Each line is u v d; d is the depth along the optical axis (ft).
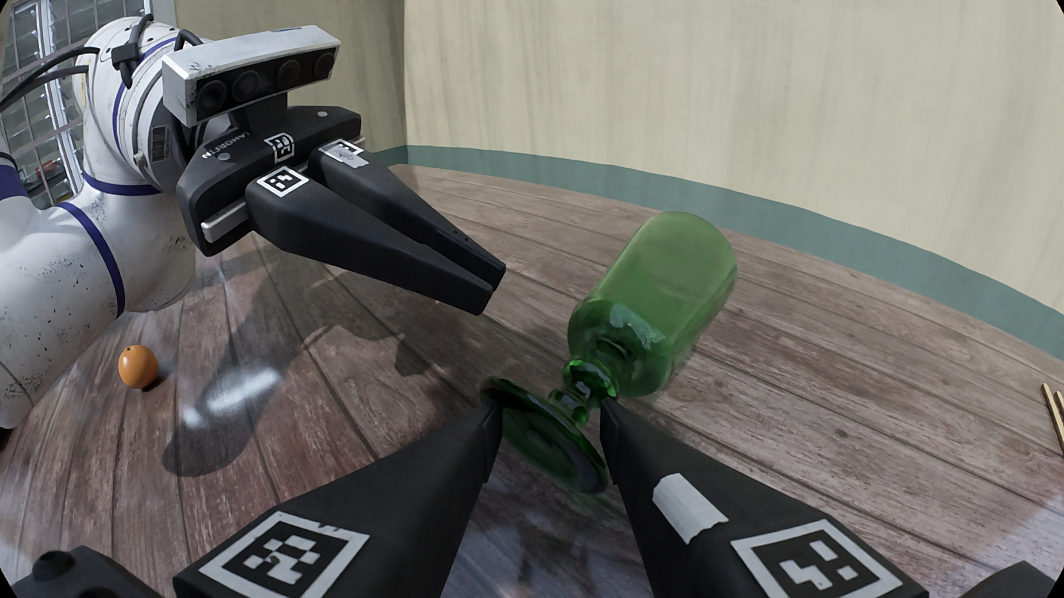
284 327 1.157
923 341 0.826
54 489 0.396
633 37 2.350
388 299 1.286
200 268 1.757
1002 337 0.723
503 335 1.073
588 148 3.179
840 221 1.879
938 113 1.116
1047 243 0.741
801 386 0.783
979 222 1.122
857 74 1.402
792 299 1.125
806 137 1.832
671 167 2.684
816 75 1.597
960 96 0.961
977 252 1.181
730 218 2.503
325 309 1.250
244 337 1.108
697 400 0.800
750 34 1.763
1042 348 0.851
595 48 2.621
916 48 1.048
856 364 0.809
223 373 0.934
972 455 0.442
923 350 0.792
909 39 1.054
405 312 1.206
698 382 0.850
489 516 0.596
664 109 2.489
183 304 1.362
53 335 0.296
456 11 3.452
